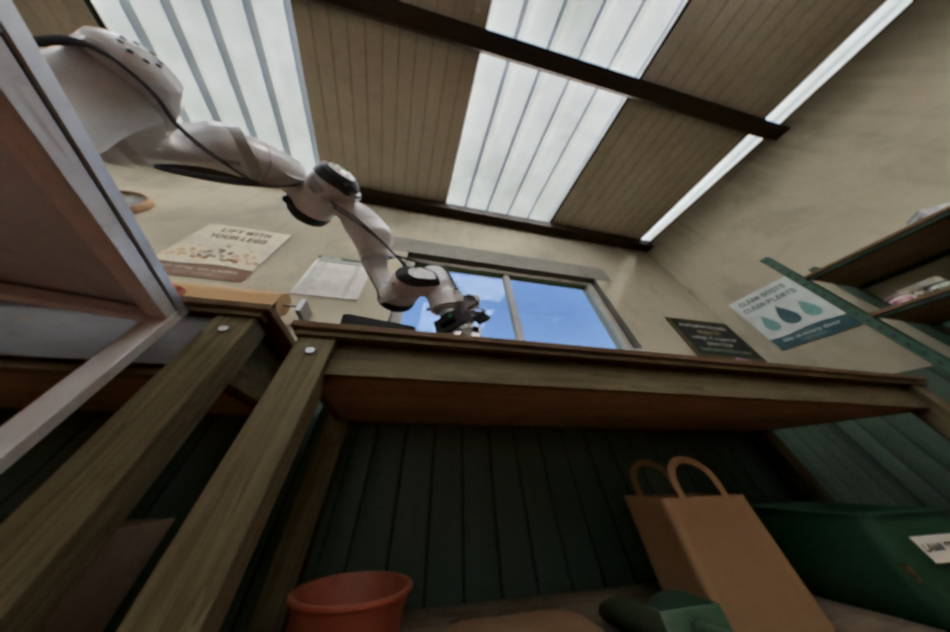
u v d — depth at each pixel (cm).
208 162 51.4
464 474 81.8
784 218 168.5
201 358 40.8
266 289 122.4
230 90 163.6
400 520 70.2
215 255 131.6
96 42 33.1
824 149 156.5
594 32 148.1
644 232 259.7
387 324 60.5
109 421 32.5
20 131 17.9
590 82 152.2
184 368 39.2
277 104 172.2
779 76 162.1
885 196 132.2
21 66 16.6
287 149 193.6
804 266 155.7
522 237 231.7
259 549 61.1
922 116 126.0
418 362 50.9
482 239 211.6
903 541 53.1
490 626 44.3
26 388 51.0
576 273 200.6
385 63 153.4
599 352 59.5
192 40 145.3
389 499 73.2
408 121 177.7
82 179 21.9
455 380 49.6
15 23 15.5
